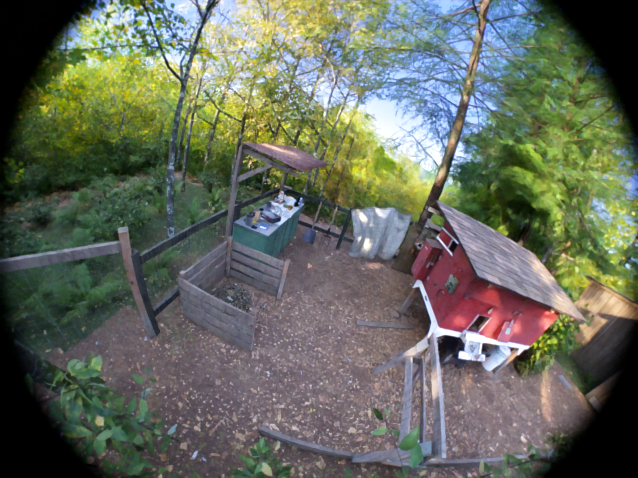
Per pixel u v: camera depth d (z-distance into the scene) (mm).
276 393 1606
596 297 2560
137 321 1612
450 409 1654
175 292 1872
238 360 1803
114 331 1354
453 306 1868
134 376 738
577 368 2272
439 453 693
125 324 1495
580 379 1942
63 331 970
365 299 3452
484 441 1199
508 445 1091
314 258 4204
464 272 1896
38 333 778
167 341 1619
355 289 3643
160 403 1128
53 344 819
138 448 569
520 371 2160
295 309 2793
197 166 7311
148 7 1067
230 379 1575
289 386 1721
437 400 1083
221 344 1897
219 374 1576
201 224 2073
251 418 1322
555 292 1600
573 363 2442
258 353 1974
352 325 2805
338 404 1647
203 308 1816
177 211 4083
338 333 2598
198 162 7228
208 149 6998
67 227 2038
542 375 2131
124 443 668
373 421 1506
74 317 1154
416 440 405
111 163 4536
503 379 2086
